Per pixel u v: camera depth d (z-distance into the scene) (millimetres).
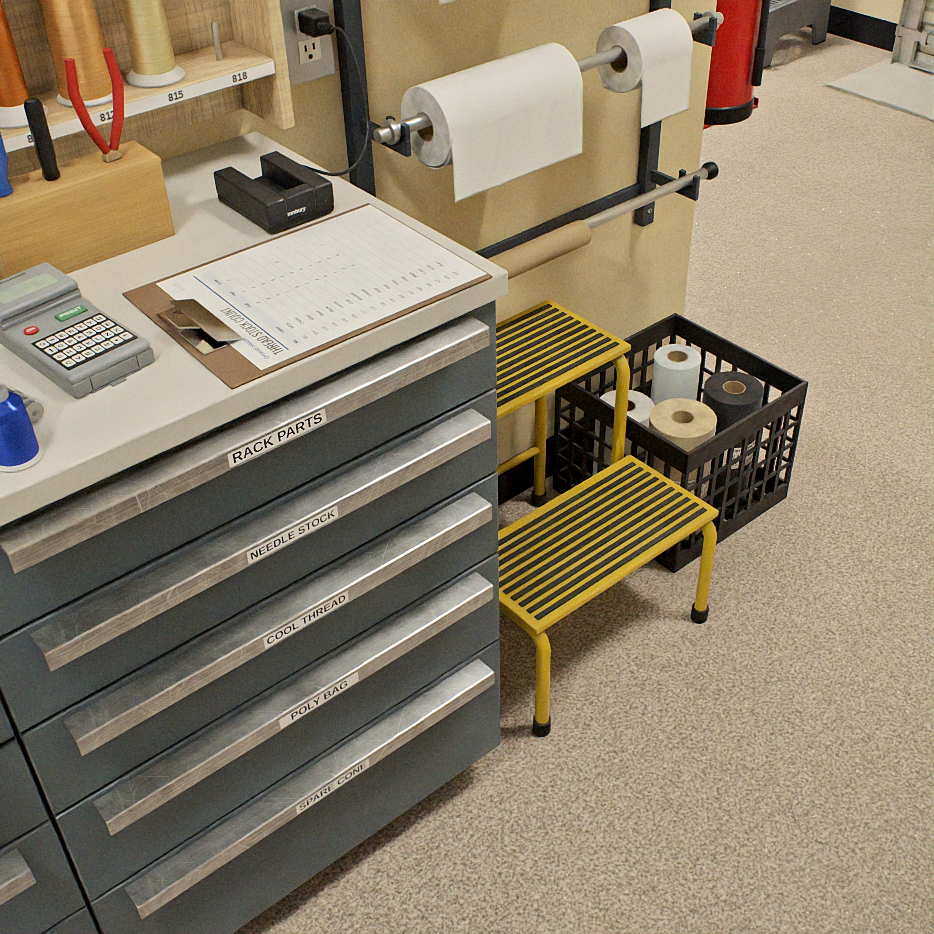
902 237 3162
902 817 1762
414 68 1694
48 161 1226
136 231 1307
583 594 1800
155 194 1301
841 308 2888
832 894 1666
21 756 1156
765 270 3041
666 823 1763
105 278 1268
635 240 2223
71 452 1030
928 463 2412
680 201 2257
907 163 3518
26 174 1255
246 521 1202
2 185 1205
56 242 1252
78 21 1254
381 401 1248
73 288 1177
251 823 1420
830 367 2690
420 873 1707
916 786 1804
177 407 1079
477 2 1711
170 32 1410
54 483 1013
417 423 1302
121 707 1179
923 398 2589
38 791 1196
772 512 2305
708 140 3680
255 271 1266
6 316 1136
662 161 2163
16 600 1061
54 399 1093
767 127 3748
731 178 3466
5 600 1053
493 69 1630
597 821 1768
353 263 1275
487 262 1276
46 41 1320
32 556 1008
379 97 1678
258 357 1135
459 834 1756
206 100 1484
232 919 1531
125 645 1175
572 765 1849
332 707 1452
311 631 1355
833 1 4341
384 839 1753
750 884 1681
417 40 1674
